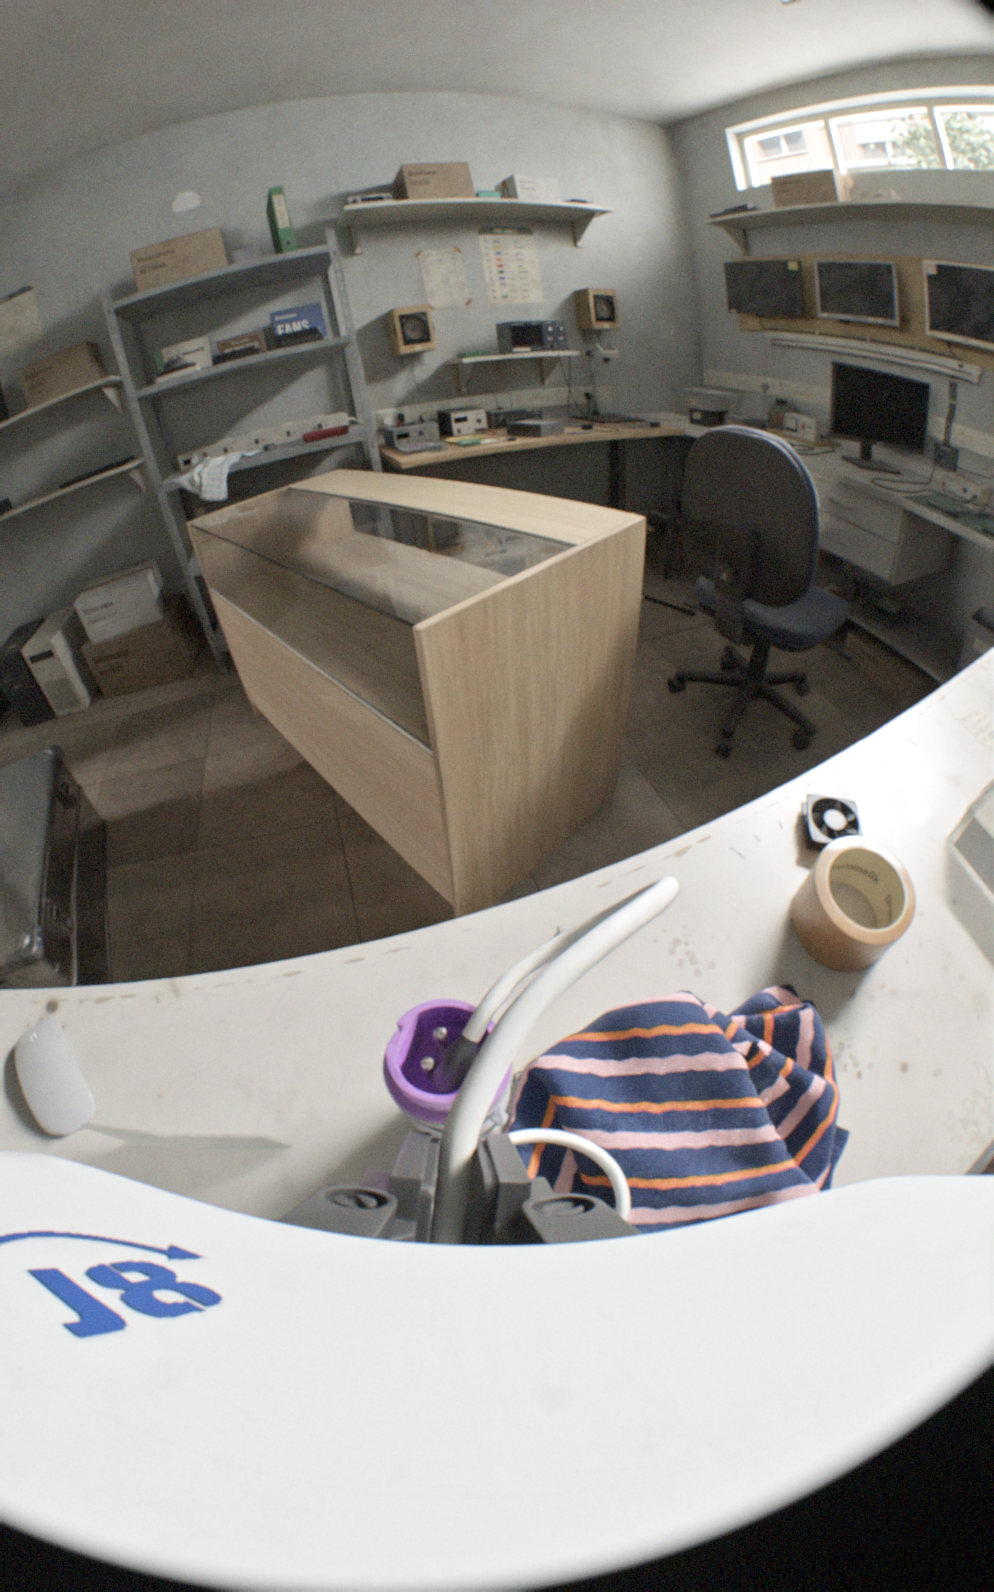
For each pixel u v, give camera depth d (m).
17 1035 0.324
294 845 1.434
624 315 2.094
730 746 1.330
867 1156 0.131
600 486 2.637
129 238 1.545
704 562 1.214
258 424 2.176
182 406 2.053
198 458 2.065
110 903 1.332
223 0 0.523
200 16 0.577
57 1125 0.250
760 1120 0.174
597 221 1.781
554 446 2.472
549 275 1.949
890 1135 0.132
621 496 2.689
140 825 1.594
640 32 0.643
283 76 1.065
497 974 0.341
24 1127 0.251
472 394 2.263
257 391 2.090
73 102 0.816
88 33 0.481
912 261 0.742
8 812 1.208
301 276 1.764
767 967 0.279
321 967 0.371
